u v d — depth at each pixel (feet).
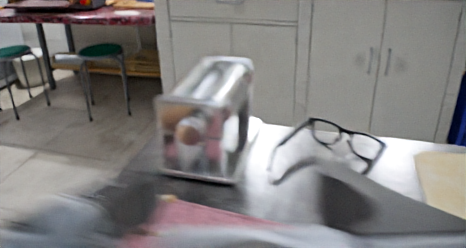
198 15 6.607
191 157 2.154
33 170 7.139
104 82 10.769
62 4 7.320
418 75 6.029
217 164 1.967
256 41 6.535
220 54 6.821
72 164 7.292
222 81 2.037
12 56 8.477
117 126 8.543
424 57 5.879
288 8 6.139
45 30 11.248
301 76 6.586
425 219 0.426
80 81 10.902
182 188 1.989
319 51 6.314
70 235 0.352
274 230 0.333
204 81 2.201
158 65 9.491
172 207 1.842
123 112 9.127
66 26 10.713
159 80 10.752
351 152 2.225
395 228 0.409
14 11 8.090
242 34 6.547
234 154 2.167
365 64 6.196
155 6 6.738
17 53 8.594
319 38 6.218
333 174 0.579
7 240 0.395
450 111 6.126
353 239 0.532
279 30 6.341
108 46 8.663
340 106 6.639
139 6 7.579
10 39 10.618
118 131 8.348
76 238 0.362
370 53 5.984
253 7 6.287
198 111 1.840
